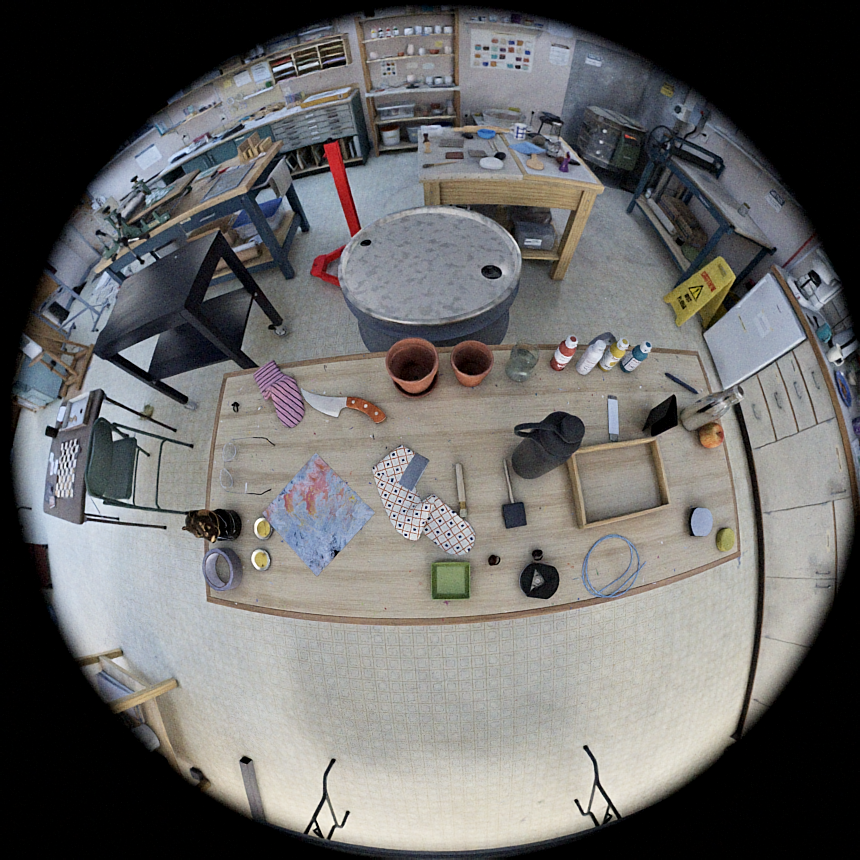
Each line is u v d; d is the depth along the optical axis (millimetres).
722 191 1281
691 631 1217
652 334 1800
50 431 896
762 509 1276
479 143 1288
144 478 1599
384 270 923
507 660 1273
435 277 905
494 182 1240
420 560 652
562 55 1424
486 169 1170
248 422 762
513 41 1349
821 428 813
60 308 2256
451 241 959
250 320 1931
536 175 1158
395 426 744
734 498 647
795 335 910
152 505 1541
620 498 667
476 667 1269
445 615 613
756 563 1283
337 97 1713
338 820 862
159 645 1237
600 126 1840
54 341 1992
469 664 1275
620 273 1973
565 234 1575
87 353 1974
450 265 920
